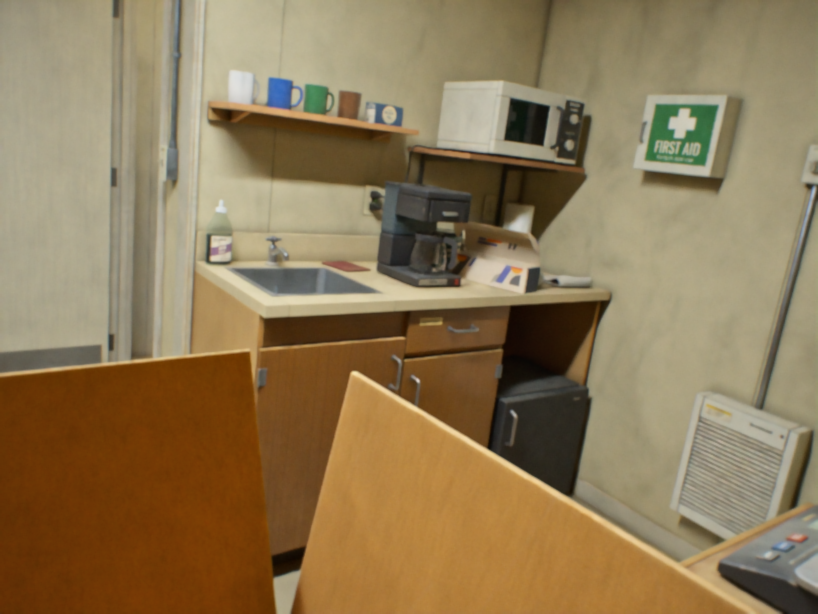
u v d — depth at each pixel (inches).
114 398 12.58
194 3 78.62
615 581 8.43
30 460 11.60
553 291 95.81
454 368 87.43
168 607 12.70
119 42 117.58
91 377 12.38
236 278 78.68
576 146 101.34
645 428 98.58
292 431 74.99
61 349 123.07
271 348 70.90
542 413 98.64
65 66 111.92
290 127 88.56
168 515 12.92
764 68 82.66
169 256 92.90
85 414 12.23
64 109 113.44
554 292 95.13
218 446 13.71
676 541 94.65
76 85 113.61
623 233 100.43
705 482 87.19
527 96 92.92
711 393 88.39
